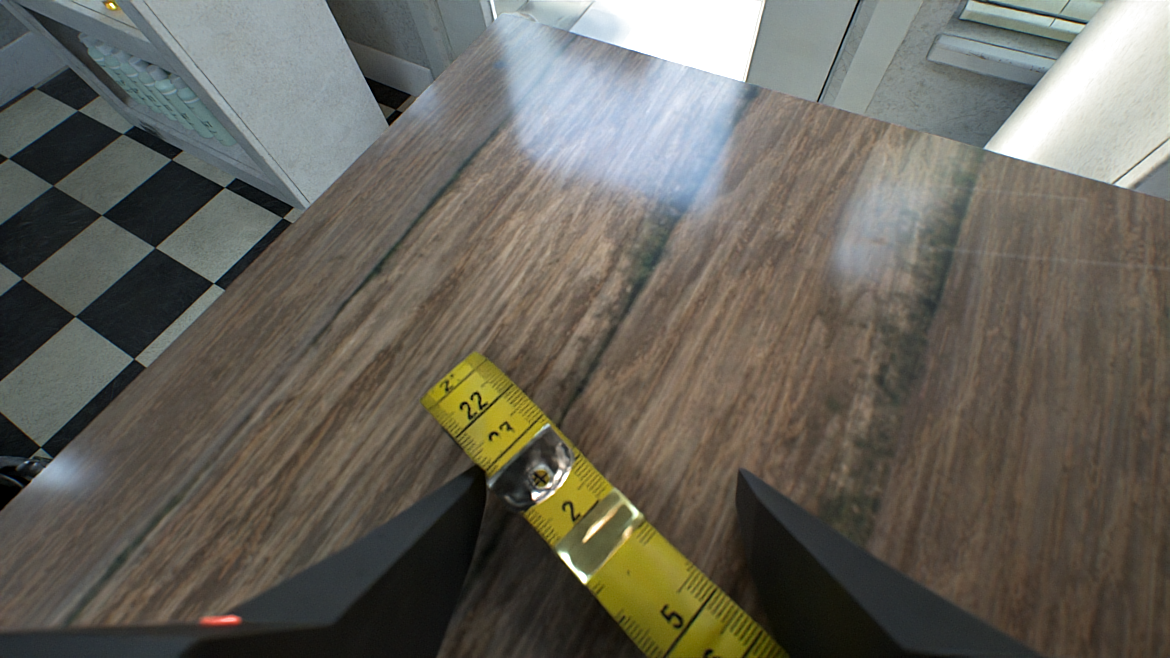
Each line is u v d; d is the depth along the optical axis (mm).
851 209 162
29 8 1169
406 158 186
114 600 122
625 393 138
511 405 115
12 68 1638
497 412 115
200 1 936
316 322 156
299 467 135
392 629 81
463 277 160
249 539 127
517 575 119
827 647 79
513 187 176
